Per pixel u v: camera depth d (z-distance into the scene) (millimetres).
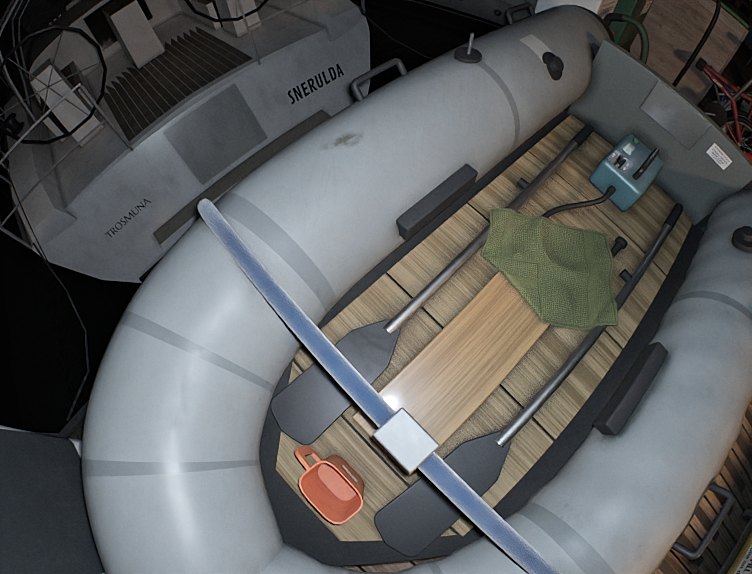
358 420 786
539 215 967
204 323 541
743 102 1509
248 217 608
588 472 559
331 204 644
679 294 744
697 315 617
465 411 782
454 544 706
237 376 565
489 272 913
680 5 1128
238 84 2066
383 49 3348
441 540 711
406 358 847
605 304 860
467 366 817
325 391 809
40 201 1580
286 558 499
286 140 2412
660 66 1599
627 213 965
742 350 504
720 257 661
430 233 973
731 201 748
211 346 539
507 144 837
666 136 854
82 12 1817
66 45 1879
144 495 403
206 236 595
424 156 701
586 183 1004
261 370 613
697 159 803
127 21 1769
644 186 856
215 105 2042
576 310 865
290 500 755
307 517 740
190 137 2048
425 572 530
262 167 683
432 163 714
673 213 926
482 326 848
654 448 495
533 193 972
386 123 680
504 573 457
